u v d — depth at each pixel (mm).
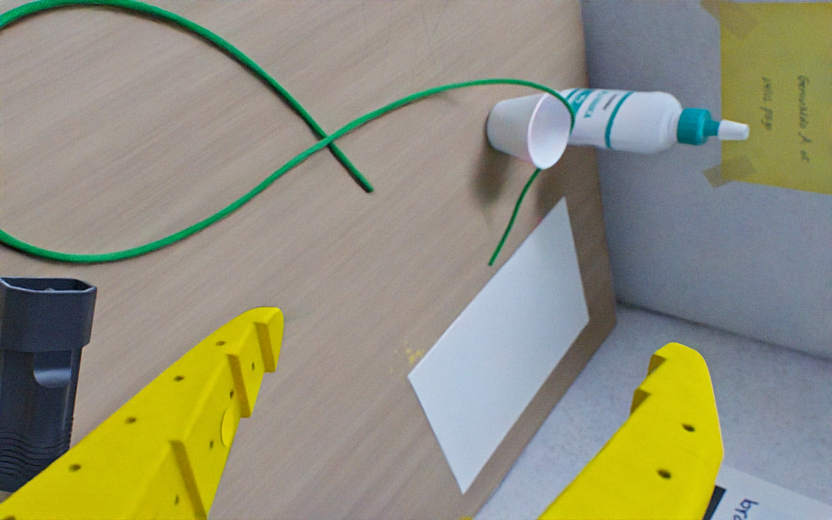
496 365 539
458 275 475
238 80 312
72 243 274
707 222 592
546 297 573
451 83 422
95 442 91
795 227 540
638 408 94
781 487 523
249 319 118
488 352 525
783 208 537
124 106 277
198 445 96
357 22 355
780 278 579
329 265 381
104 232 283
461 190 455
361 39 360
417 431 482
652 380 99
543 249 551
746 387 604
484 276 500
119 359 301
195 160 305
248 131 322
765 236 563
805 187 513
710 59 502
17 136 250
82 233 276
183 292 317
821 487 514
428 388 477
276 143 335
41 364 251
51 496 82
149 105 284
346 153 371
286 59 329
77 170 269
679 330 678
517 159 495
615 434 89
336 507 436
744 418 581
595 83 578
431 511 521
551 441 616
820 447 540
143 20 274
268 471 384
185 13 286
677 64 521
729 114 518
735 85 501
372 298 414
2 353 250
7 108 245
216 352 109
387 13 369
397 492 482
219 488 361
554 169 537
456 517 551
